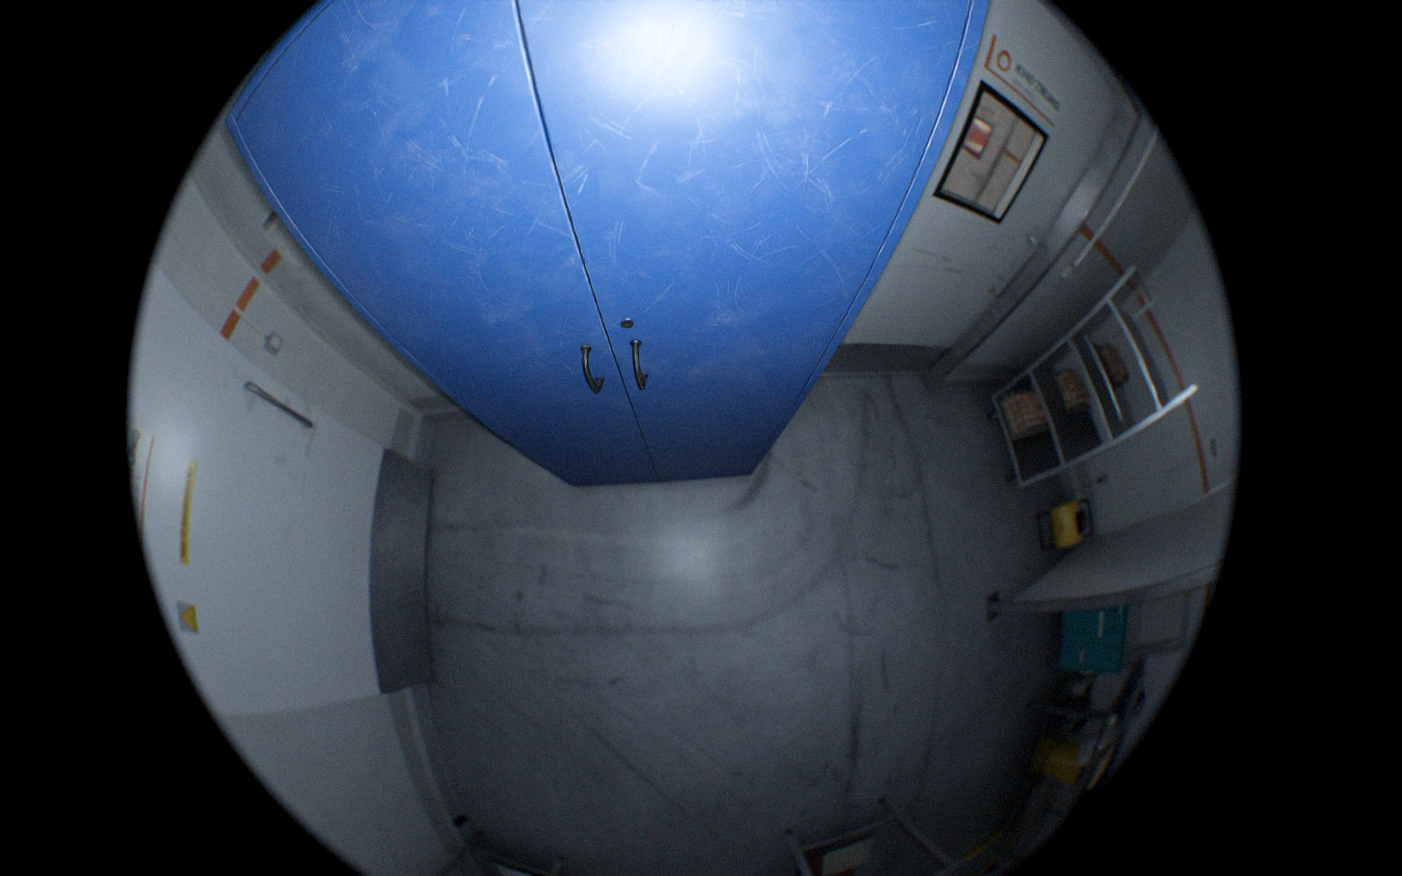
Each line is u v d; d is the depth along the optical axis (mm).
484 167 225
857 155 240
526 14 86
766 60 155
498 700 1056
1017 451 1355
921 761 763
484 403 694
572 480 1412
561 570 1382
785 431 1666
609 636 1254
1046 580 953
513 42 110
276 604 327
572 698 1104
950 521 1408
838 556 1386
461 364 541
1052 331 1077
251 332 370
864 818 616
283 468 532
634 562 1405
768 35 129
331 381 876
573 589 1346
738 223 342
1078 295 741
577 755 951
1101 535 860
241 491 302
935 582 1274
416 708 863
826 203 307
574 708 1080
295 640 344
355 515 908
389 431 1300
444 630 1195
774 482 1554
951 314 1245
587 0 88
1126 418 613
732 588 1349
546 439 934
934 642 1126
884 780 754
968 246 840
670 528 1472
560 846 568
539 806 737
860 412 1706
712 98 197
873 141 219
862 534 1424
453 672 1092
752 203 315
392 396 1331
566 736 1001
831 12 92
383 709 644
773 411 863
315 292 594
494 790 743
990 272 933
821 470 1572
